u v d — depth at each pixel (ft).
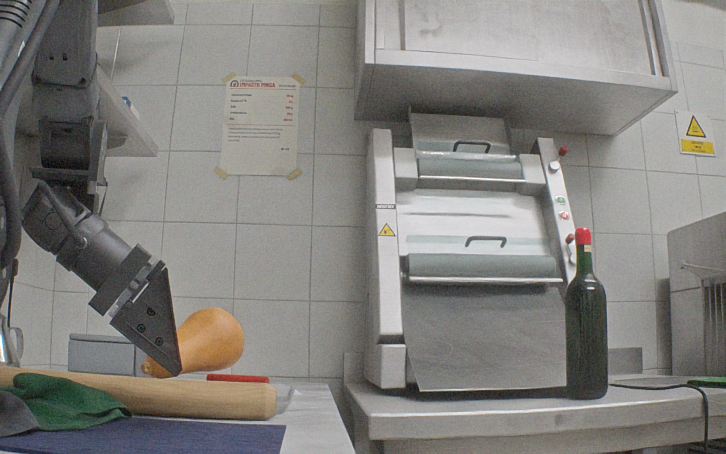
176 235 5.151
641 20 4.837
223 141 5.340
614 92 4.664
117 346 3.702
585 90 4.664
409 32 4.429
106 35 5.453
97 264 1.708
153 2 4.808
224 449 1.590
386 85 4.719
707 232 4.617
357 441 4.684
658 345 5.340
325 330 5.111
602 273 5.425
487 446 2.845
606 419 2.811
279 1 5.687
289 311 5.115
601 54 4.649
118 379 2.304
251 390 2.339
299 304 5.133
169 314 1.762
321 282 5.186
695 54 6.023
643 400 2.873
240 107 5.415
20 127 4.132
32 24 0.902
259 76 5.497
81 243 1.607
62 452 1.336
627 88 4.568
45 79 1.526
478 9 4.525
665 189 5.656
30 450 1.315
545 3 4.693
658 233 5.558
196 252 5.139
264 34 5.585
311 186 5.339
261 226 5.233
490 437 2.855
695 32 6.105
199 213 5.205
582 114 5.177
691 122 5.824
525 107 5.083
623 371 5.135
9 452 1.307
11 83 0.747
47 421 1.706
